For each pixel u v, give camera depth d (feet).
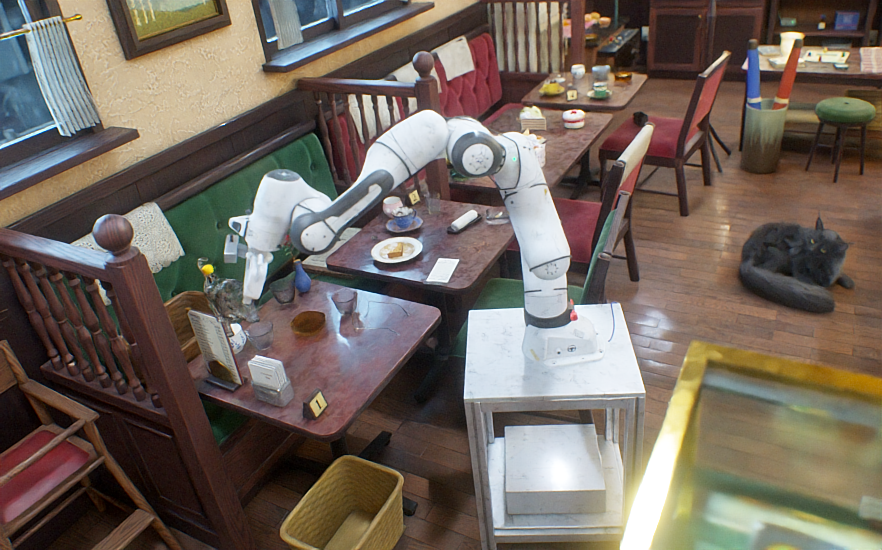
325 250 4.823
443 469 7.860
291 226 4.764
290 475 8.028
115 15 7.132
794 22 18.194
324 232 4.731
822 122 12.734
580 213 10.144
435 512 7.356
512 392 5.622
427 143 4.813
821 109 12.663
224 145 8.811
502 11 14.207
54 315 6.286
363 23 10.968
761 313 9.781
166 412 6.031
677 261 11.202
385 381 6.148
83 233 7.275
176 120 8.124
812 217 11.998
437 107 8.974
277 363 5.823
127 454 7.165
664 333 9.607
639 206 13.030
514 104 14.821
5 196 6.099
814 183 13.116
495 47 14.686
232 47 8.699
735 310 9.904
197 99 8.345
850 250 10.961
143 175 7.769
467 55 13.505
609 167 14.756
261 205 4.860
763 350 9.087
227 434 7.015
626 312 10.124
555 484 6.490
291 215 4.983
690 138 12.715
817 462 7.403
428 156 4.884
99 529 7.613
